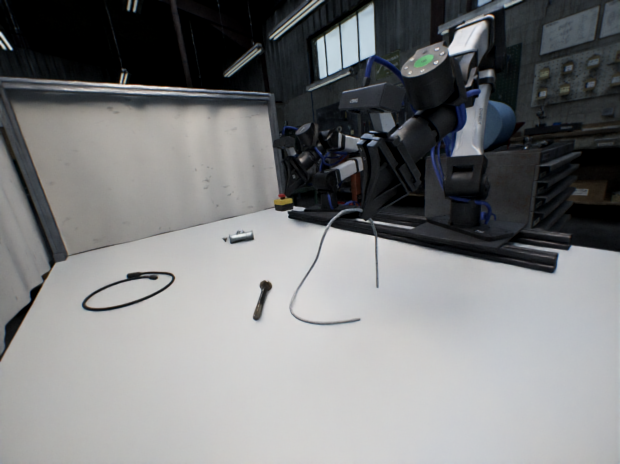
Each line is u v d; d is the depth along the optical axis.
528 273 0.468
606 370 0.269
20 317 1.985
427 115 0.371
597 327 0.326
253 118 1.261
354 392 0.275
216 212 1.215
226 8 6.507
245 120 1.232
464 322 0.361
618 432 0.214
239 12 6.662
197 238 0.949
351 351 0.332
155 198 1.065
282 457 0.223
